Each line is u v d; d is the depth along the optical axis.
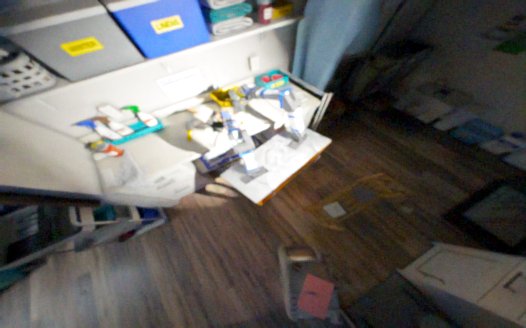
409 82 2.164
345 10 0.834
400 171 1.803
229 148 1.442
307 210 1.582
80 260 1.549
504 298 0.792
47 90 0.628
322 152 2.002
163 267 1.472
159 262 1.495
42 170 0.739
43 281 1.478
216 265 1.453
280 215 1.642
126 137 1.102
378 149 1.970
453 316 1.099
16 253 0.876
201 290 1.366
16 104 0.613
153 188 1.225
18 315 1.360
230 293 1.342
